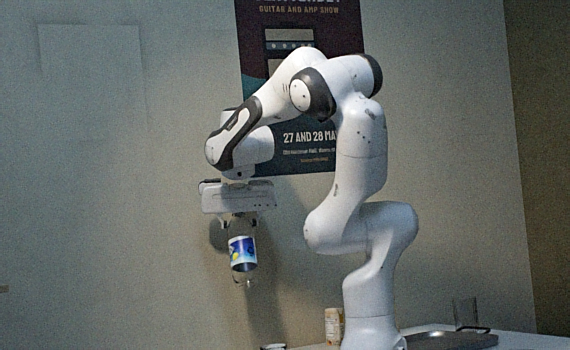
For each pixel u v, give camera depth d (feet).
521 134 10.236
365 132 6.478
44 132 7.882
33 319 7.730
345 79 6.551
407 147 9.614
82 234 7.969
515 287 10.144
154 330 8.206
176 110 8.451
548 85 9.844
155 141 8.336
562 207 9.788
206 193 8.066
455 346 7.964
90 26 8.135
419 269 9.573
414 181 9.624
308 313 8.934
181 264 8.367
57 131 7.934
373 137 6.501
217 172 8.596
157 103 8.371
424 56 9.799
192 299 8.392
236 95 8.744
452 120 9.911
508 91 10.300
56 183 7.898
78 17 8.092
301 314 8.898
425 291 9.588
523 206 10.281
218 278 8.524
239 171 7.963
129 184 8.195
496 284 10.026
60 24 8.014
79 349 7.889
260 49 8.893
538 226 10.107
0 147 7.706
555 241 9.907
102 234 8.050
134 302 8.140
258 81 8.858
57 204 7.889
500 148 10.189
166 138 8.387
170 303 8.292
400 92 9.623
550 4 9.748
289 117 7.181
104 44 8.182
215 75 8.658
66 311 7.860
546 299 10.081
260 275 8.725
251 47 8.850
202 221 8.491
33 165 7.820
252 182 8.159
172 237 8.345
